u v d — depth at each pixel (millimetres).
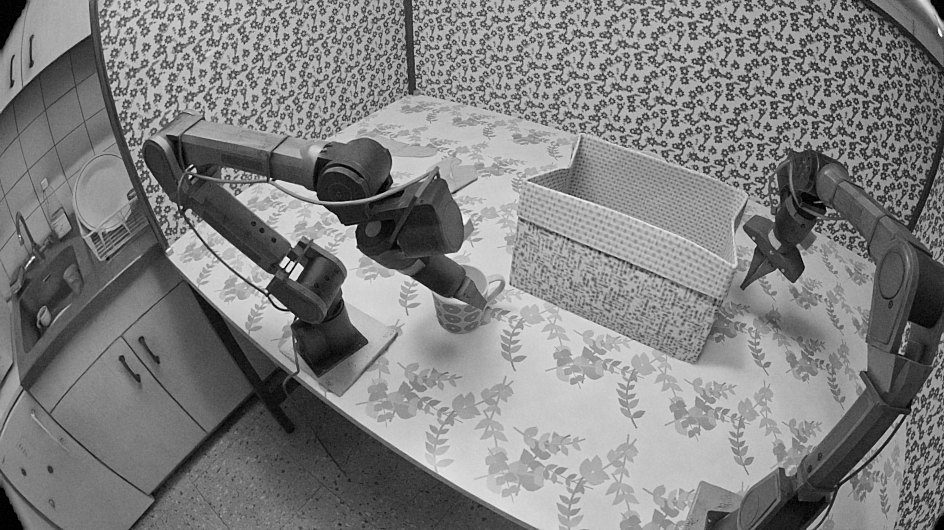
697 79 901
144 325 956
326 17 966
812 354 636
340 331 607
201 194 472
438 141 1150
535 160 1081
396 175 1023
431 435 560
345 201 410
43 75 637
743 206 615
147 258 894
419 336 683
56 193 899
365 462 1391
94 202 858
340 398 596
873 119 640
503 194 967
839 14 551
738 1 711
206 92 772
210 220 491
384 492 1314
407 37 1262
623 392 608
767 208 977
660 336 639
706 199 702
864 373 238
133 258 862
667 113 1005
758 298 743
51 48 502
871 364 230
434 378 627
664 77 949
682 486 492
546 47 1073
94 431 821
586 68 1053
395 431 562
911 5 1533
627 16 898
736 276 788
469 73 1257
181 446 1187
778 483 309
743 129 904
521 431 566
